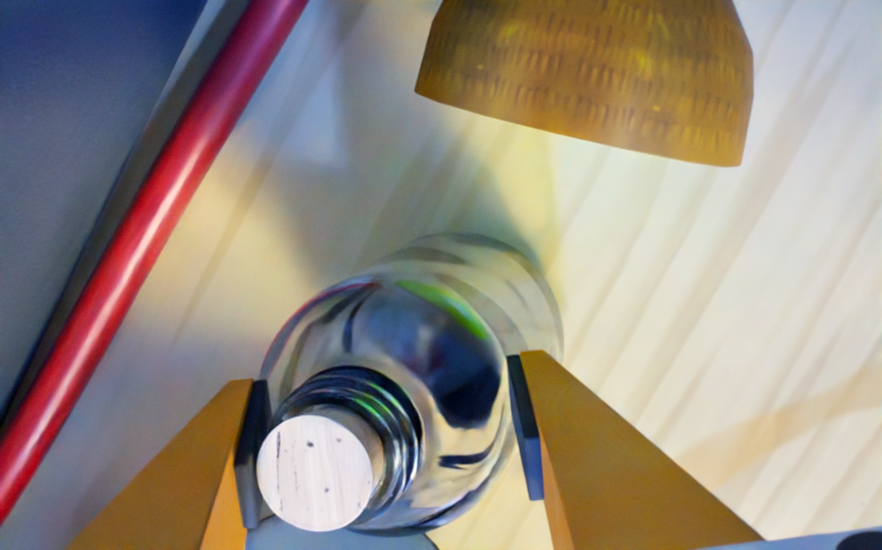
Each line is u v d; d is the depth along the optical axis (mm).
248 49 282
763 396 280
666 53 226
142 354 306
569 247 284
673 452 285
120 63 267
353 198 292
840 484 279
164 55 285
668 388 284
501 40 229
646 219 281
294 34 290
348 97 289
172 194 289
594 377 287
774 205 275
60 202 276
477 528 296
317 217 294
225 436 195
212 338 302
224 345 302
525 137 283
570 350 287
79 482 313
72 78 250
